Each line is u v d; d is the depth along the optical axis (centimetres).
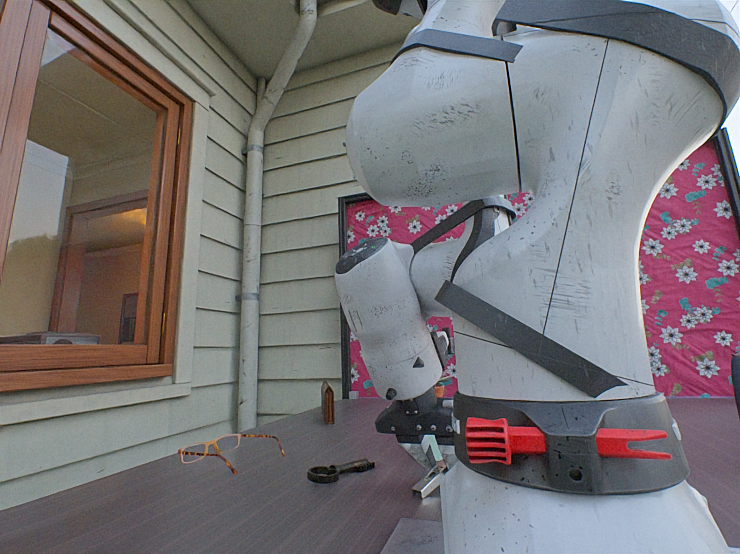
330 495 46.6
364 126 26.0
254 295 162.3
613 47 19.8
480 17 26.6
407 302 40.8
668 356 114.1
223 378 152.2
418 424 46.0
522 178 24.7
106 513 43.9
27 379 85.3
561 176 20.0
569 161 20.0
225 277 161.2
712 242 115.8
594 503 15.2
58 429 94.4
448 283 21.9
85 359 103.3
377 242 41.3
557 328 18.5
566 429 16.1
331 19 166.1
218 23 165.7
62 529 40.1
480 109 22.6
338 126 180.7
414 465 57.3
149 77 131.6
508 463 16.4
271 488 49.9
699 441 63.8
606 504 15.1
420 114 23.9
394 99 24.8
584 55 20.4
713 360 110.3
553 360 18.1
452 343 55.2
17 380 83.5
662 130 19.6
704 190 119.1
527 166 23.6
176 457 67.5
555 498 15.8
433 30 25.1
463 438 20.4
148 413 118.8
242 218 175.2
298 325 167.8
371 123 25.7
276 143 192.5
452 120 23.3
